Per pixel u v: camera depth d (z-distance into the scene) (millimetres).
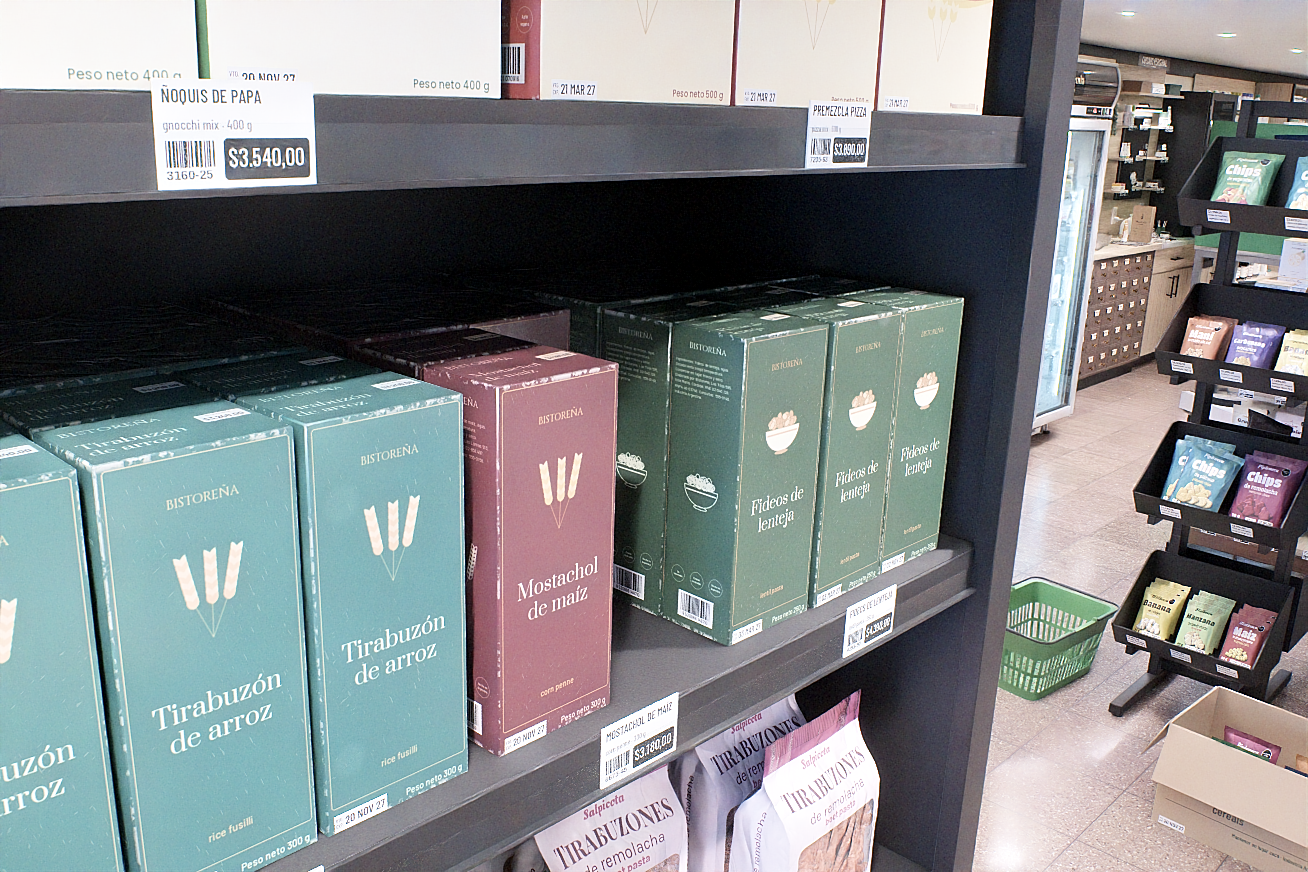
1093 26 6183
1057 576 4650
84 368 573
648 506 788
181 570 466
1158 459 3484
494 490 583
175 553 462
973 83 830
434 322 715
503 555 594
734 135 620
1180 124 8763
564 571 630
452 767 601
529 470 594
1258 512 3263
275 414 509
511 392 574
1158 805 3028
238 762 505
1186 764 2913
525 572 608
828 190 995
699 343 731
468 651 624
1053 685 3704
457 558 573
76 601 438
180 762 484
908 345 843
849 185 980
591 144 548
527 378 586
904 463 876
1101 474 5988
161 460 450
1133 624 3654
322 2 457
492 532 590
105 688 464
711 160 611
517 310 764
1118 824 3025
